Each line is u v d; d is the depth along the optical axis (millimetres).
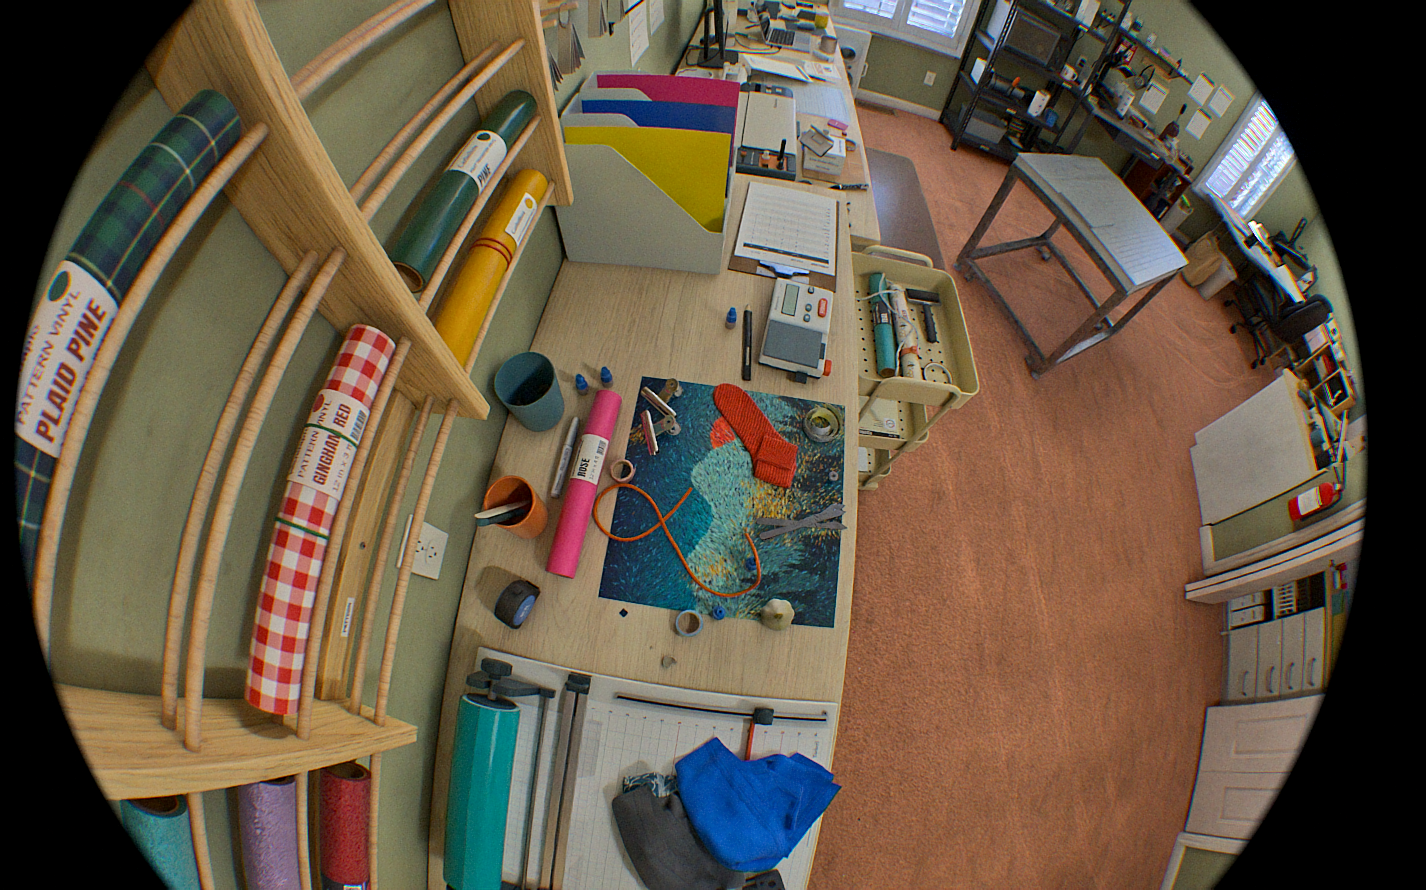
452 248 403
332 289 301
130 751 86
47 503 64
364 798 298
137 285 104
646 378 849
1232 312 2447
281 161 177
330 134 272
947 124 2825
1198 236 2558
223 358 234
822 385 853
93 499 123
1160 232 1402
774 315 854
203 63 92
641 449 800
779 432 816
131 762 79
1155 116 1838
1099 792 1225
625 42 959
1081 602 1558
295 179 192
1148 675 1407
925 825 1265
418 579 575
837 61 1727
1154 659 1432
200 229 179
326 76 174
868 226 1240
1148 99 1749
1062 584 1590
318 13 183
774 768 588
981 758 1350
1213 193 2027
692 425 817
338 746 264
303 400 336
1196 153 1853
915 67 2468
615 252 916
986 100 2192
